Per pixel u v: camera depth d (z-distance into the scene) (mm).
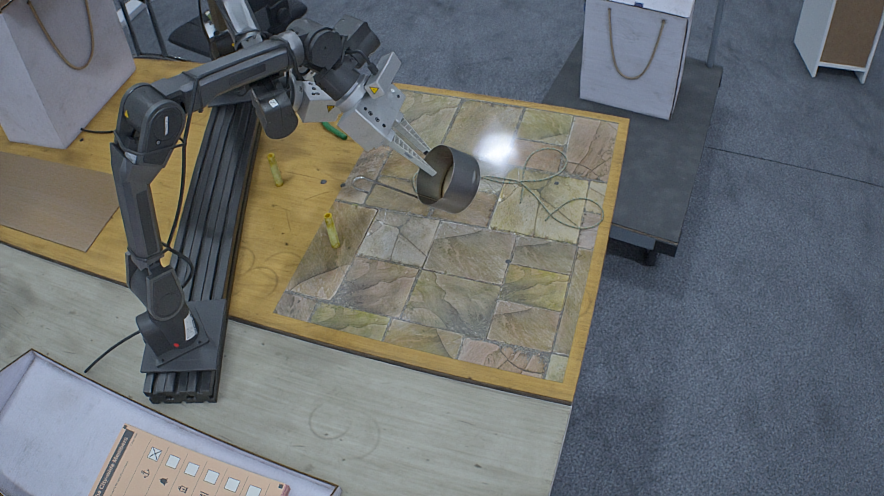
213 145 1383
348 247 1224
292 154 1405
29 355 1067
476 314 1112
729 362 1854
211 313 1084
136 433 949
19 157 1489
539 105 1465
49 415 1001
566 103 2357
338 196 1312
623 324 1974
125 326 1129
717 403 1771
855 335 1864
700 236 2179
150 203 860
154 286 908
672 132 2231
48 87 1385
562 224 1231
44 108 1390
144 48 3239
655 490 1621
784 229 2175
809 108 2612
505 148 1375
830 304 1952
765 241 2145
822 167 2369
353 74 1037
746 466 1633
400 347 1079
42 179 1420
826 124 2539
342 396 1024
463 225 1243
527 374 1032
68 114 1475
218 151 1368
